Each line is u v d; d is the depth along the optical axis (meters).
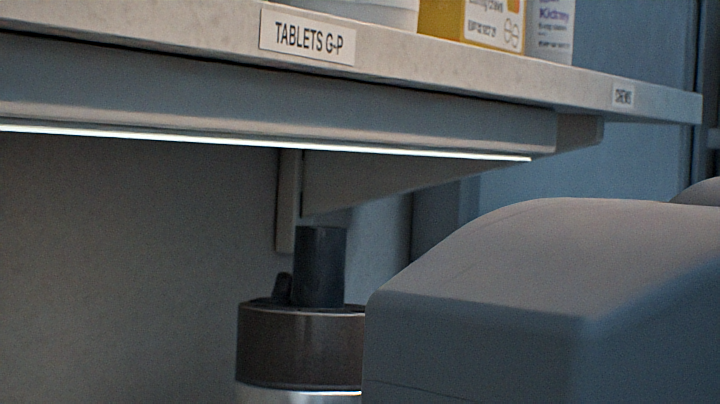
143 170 0.886
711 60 1.758
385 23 0.688
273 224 1.014
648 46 1.603
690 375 0.314
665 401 0.312
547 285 0.325
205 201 0.943
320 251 0.833
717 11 1.910
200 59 0.561
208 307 0.952
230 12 0.540
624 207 0.365
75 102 0.495
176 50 0.530
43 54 0.480
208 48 0.529
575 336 0.306
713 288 0.315
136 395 0.892
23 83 0.473
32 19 0.449
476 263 0.347
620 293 0.312
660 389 0.311
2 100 0.465
